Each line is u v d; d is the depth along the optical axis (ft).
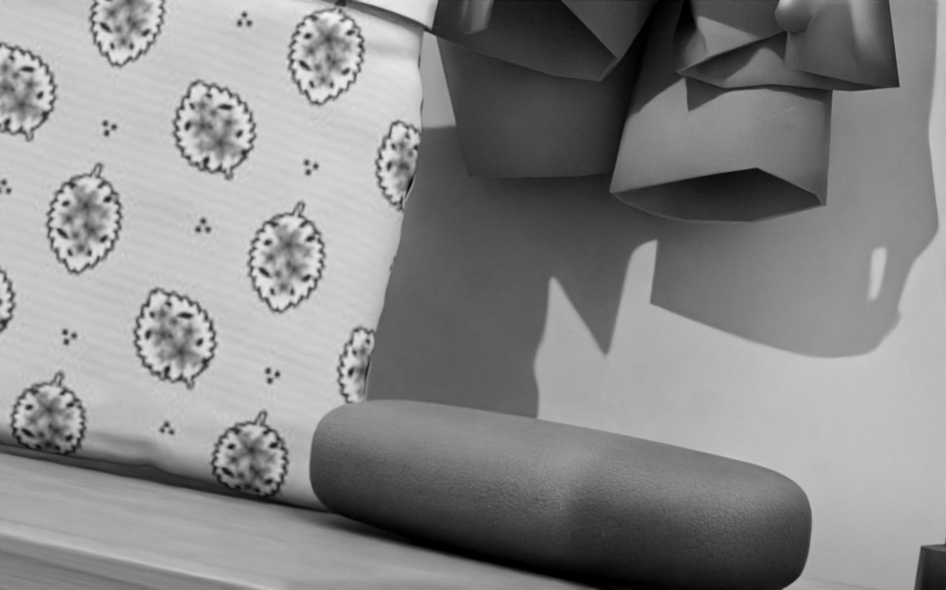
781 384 2.355
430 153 2.392
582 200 2.387
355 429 1.791
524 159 2.266
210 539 1.470
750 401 2.351
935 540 2.327
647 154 2.229
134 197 1.915
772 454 2.341
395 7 2.011
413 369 2.348
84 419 1.881
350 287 1.969
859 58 2.188
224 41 1.958
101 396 1.886
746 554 1.640
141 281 1.907
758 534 1.647
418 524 1.744
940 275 2.381
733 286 2.373
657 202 2.292
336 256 1.965
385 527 1.780
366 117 1.987
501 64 2.266
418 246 2.373
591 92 2.286
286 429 1.927
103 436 1.888
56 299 1.886
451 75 2.294
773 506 1.664
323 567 1.432
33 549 1.299
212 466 1.909
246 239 1.940
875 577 2.319
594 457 1.699
